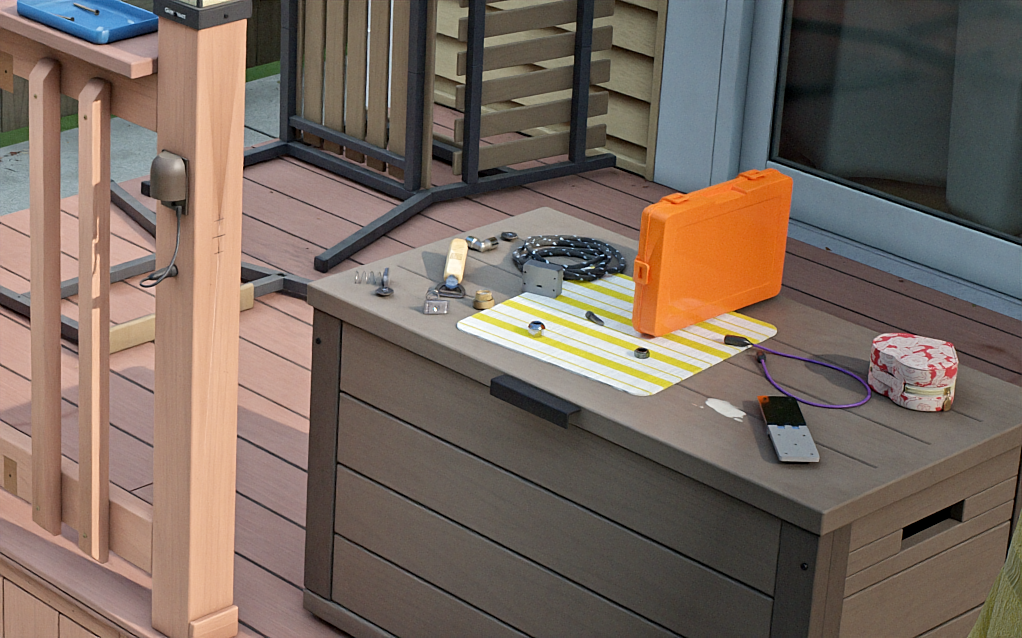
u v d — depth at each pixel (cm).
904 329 536.7
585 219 589.7
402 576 415.4
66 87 417.0
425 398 401.9
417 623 415.3
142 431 497.1
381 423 410.8
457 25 648.0
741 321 400.3
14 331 537.7
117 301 550.8
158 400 417.4
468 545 402.2
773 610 358.6
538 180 606.2
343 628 428.8
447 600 408.7
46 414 436.5
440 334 397.4
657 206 388.5
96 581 446.9
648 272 390.6
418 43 582.5
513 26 592.1
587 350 391.3
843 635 361.0
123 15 414.6
